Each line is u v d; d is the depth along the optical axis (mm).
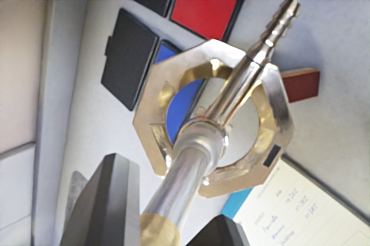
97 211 64
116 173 77
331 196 328
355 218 318
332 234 344
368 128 279
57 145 605
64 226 773
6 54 418
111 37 423
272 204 379
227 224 92
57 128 571
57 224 802
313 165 332
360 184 308
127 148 512
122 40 408
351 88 273
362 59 256
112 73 448
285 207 369
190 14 328
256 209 397
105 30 425
